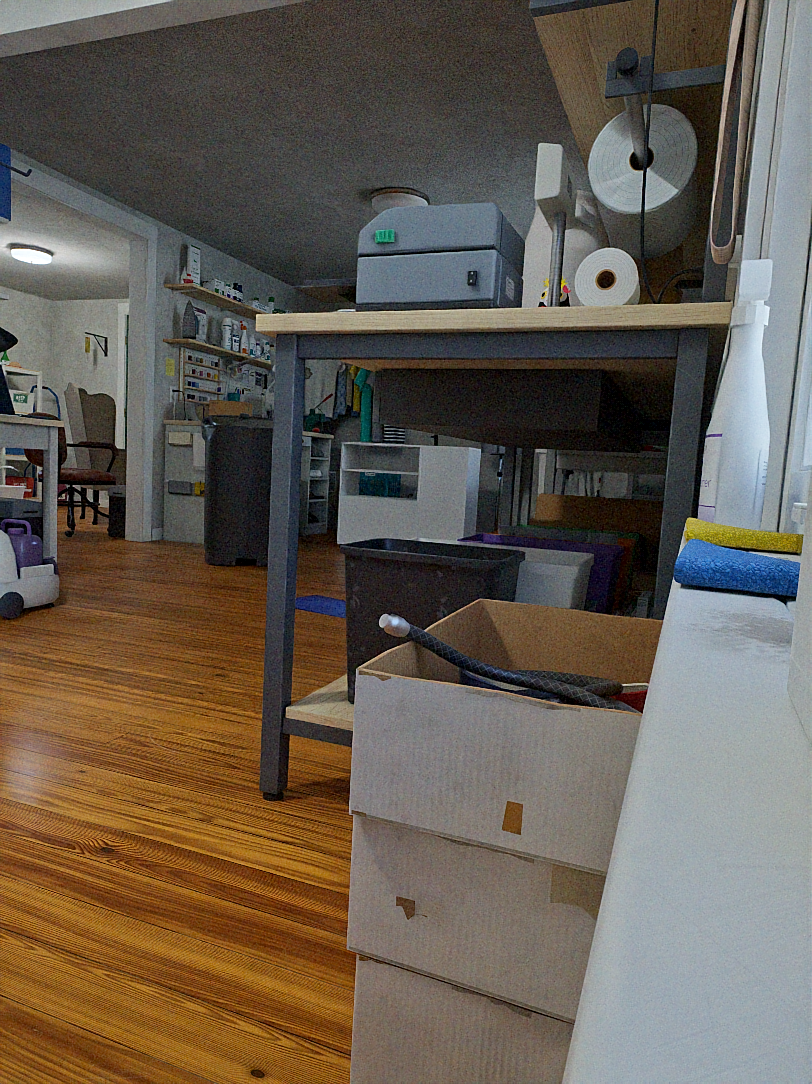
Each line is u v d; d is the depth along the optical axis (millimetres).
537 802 661
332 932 1016
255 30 2780
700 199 1907
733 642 252
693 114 1471
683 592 358
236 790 1428
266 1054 806
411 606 1335
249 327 6234
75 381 8128
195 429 5226
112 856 1176
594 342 1125
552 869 668
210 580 3788
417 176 4069
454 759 685
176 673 2162
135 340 5111
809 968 84
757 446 706
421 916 720
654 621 1050
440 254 1194
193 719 1796
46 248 6009
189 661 2293
